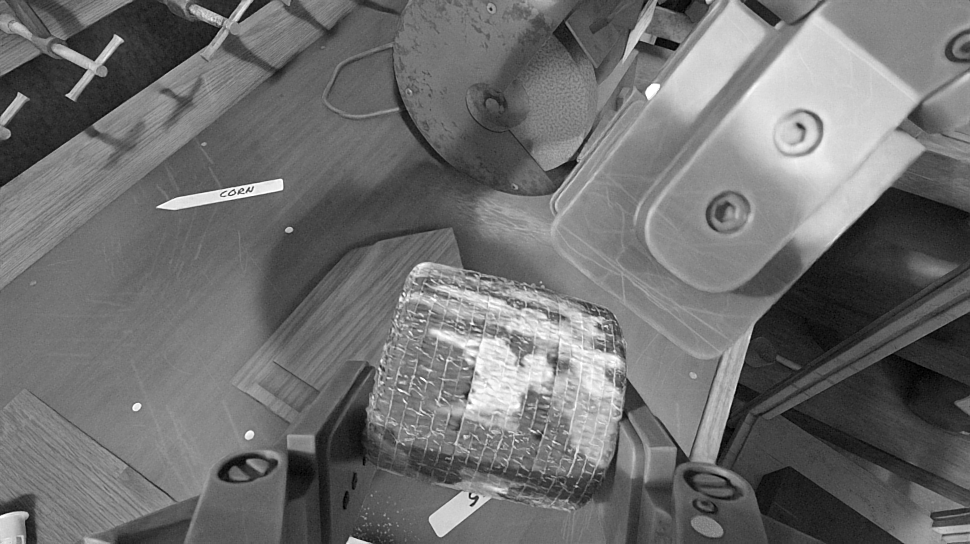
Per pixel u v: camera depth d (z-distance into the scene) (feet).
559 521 1.124
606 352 0.332
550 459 0.314
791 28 0.196
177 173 1.702
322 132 1.817
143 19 1.810
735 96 0.202
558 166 1.451
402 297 0.336
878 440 3.596
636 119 0.218
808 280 2.793
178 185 1.672
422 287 0.338
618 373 0.325
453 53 1.150
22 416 1.242
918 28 0.168
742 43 0.206
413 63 1.239
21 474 1.168
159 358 1.333
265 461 0.273
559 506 0.343
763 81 0.187
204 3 1.987
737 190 0.197
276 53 1.965
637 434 0.303
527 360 0.317
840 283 2.784
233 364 1.325
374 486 1.162
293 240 1.549
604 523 0.350
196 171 1.707
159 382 1.297
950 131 1.919
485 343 0.318
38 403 1.260
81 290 1.447
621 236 0.229
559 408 0.311
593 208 0.228
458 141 1.381
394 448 0.317
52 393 1.279
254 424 1.239
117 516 1.120
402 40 1.198
